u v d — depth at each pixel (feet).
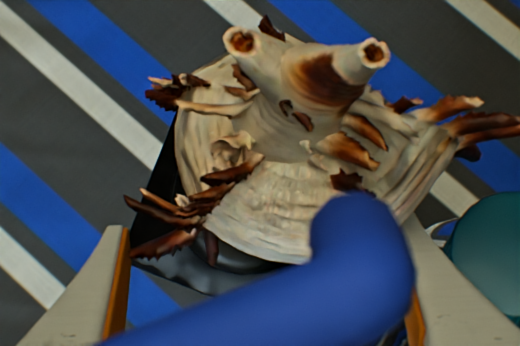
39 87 2.038
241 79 0.925
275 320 0.350
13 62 2.050
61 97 2.033
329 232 0.368
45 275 1.950
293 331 0.349
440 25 2.070
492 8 2.079
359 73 0.842
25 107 2.028
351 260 0.349
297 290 0.350
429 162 1.013
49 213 1.978
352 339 0.350
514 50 2.058
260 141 0.981
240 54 0.880
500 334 0.917
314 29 2.068
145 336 0.368
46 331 0.953
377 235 0.357
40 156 2.005
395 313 0.351
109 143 2.011
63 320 0.967
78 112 2.026
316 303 0.347
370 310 0.347
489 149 2.010
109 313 0.980
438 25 2.070
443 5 2.081
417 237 1.061
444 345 0.909
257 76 0.897
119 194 1.987
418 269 1.012
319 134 0.949
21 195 1.986
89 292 1.004
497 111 2.028
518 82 2.043
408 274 0.354
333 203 0.386
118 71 2.046
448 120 2.024
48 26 2.068
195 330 0.359
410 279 0.354
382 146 0.929
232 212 1.027
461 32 2.067
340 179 0.976
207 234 1.091
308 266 0.354
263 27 1.098
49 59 2.051
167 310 1.935
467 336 0.917
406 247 0.364
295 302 0.349
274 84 0.904
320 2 2.081
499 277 1.147
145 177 1.995
